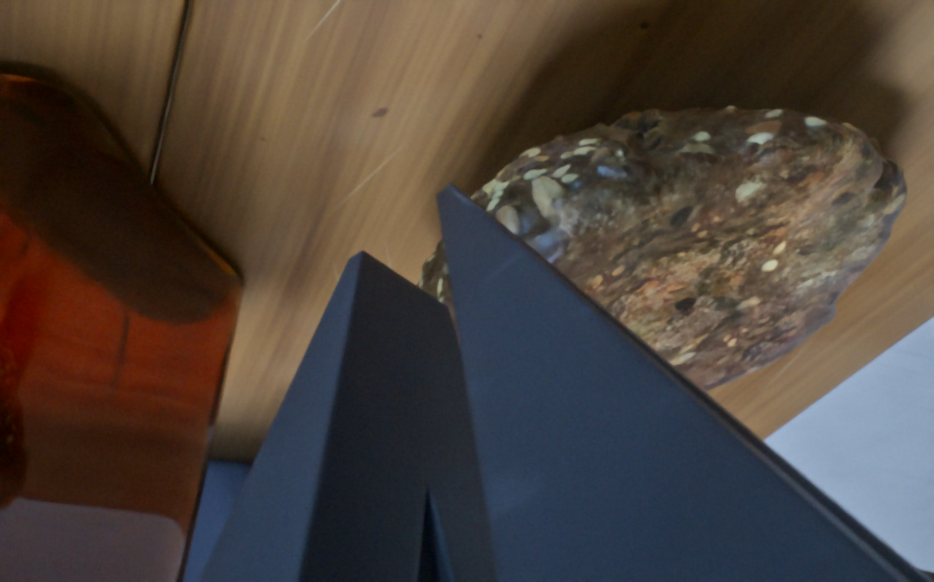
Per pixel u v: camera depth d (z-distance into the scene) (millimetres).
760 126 191
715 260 213
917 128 240
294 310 307
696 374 263
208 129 249
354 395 76
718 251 210
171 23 225
